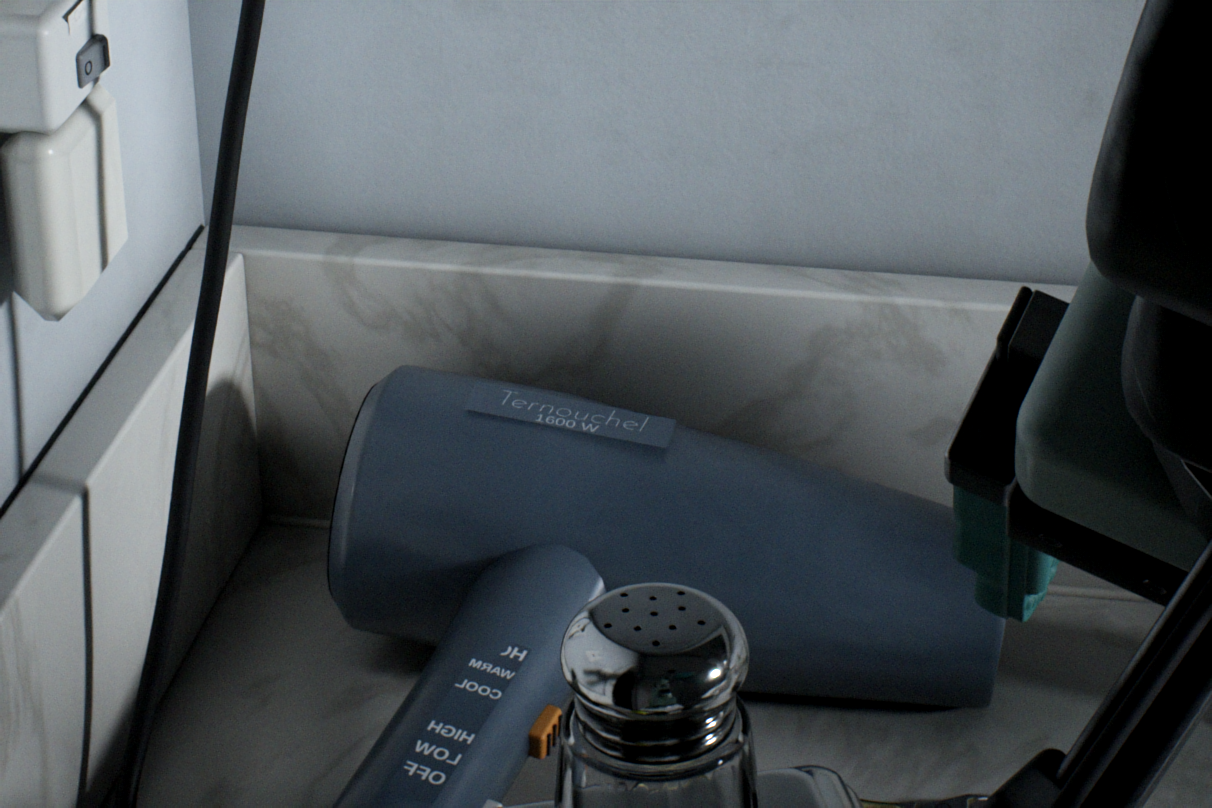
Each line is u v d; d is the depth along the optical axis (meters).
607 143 1.002
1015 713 0.942
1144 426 0.415
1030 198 0.977
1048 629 0.982
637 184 1.005
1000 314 0.970
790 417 0.999
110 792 0.918
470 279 1.006
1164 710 0.418
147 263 0.991
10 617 0.832
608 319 1.000
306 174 1.030
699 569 0.919
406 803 0.842
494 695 0.876
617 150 1.002
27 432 0.896
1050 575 0.576
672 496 0.927
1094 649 0.971
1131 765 0.417
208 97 1.027
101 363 0.954
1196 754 0.918
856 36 0.970
